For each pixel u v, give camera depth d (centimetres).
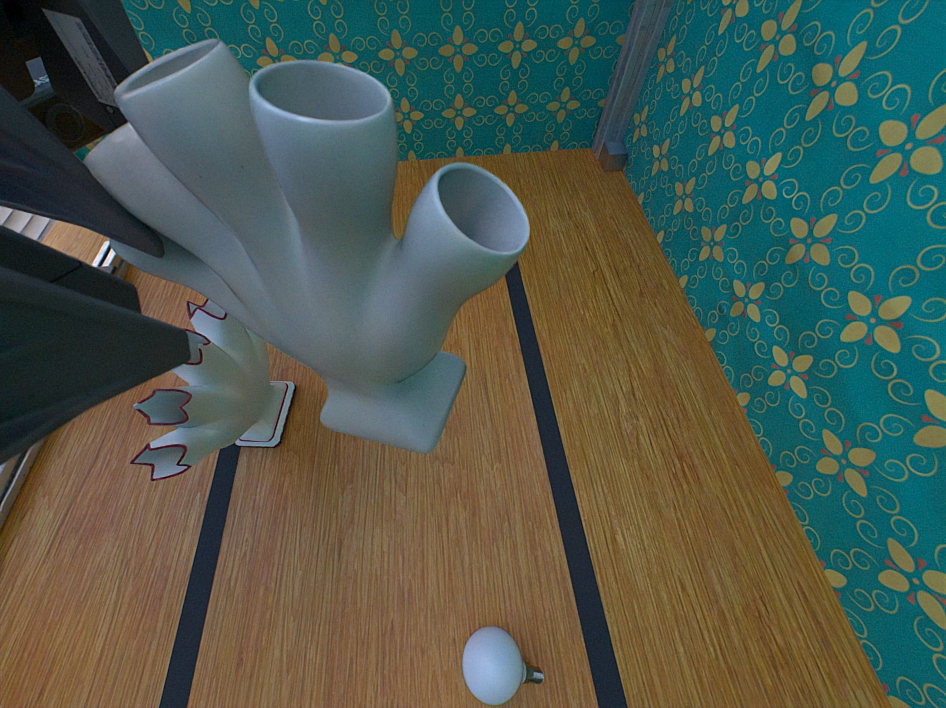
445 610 36.4
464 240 10.0
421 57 59.1
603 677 33.6
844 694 32.7
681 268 55.8
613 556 38.5
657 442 44.3
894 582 31.3
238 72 11.1
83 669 34.7
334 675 34.1
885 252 30.0
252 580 38.1
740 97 42.7
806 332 37.2
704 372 48.9
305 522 40.7
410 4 53.4
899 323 29.5
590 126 70.9
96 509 41.9
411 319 13.9
